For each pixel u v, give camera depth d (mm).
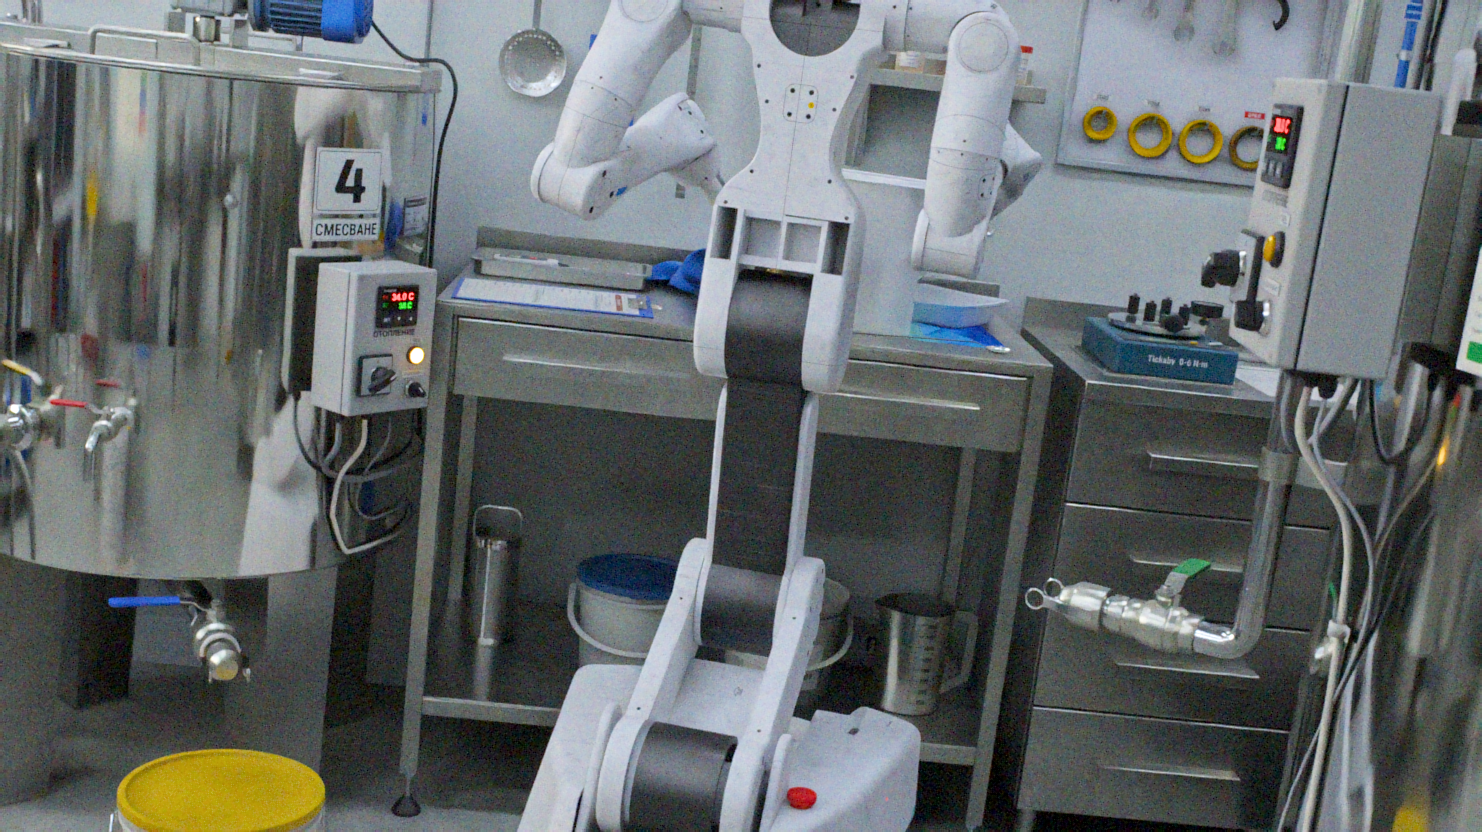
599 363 2860
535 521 3541
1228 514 2988
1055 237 3453
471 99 3348
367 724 3382
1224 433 2956
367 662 3588
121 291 2600
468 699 2986
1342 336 1346
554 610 3489
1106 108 3368
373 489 2911
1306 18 3365
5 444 2632
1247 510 2988
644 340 2855
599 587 3066
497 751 3329
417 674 2968
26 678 2858
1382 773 1384
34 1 2853
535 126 3365
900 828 2599
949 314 3144
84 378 2632
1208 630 1850
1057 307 3450
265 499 2742
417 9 3307
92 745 3150
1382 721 1392
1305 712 1584
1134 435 2950
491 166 3378
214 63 2783
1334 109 1310
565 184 2392
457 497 3446
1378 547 1431
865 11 2351
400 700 3518
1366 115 1310
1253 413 2929
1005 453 3496
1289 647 3047
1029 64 3375
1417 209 1323
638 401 2877
